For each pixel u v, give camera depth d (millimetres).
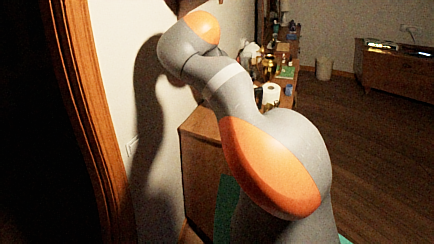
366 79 2142
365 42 2165
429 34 2121
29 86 2489
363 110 2026
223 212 617
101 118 688
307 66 2813
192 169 1118
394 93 2066
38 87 2720
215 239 571
